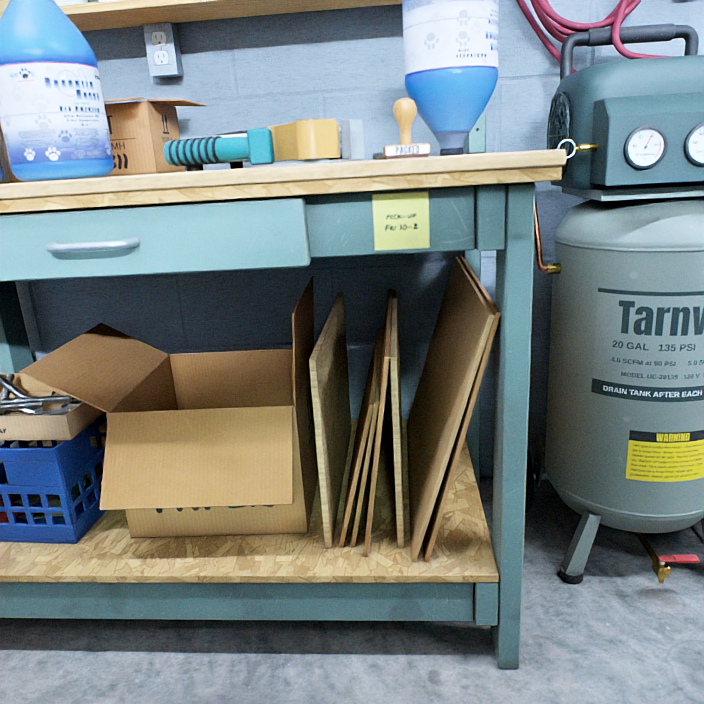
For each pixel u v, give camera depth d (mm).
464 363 980
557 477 1257
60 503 1224
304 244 820
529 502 1411
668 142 935
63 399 1239
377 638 1127
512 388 880
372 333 1560
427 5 891
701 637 1080
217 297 1560
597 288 1069
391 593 1019
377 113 1395
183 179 792
